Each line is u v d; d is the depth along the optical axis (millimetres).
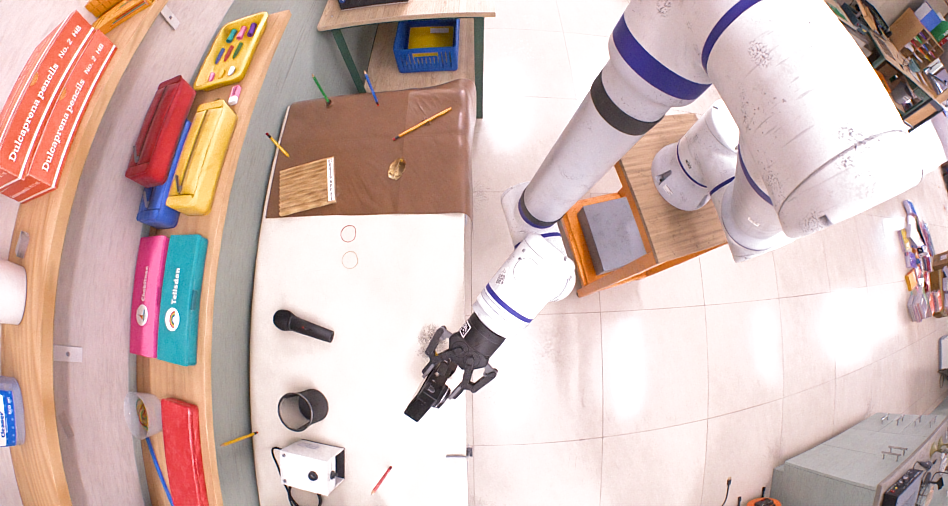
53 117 156
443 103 949
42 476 104
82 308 302
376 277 831
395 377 776
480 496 1363
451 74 1595
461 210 868
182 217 475
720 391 1479
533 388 1490
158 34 396
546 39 1969
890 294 1607
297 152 910
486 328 576
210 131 456
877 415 1253
